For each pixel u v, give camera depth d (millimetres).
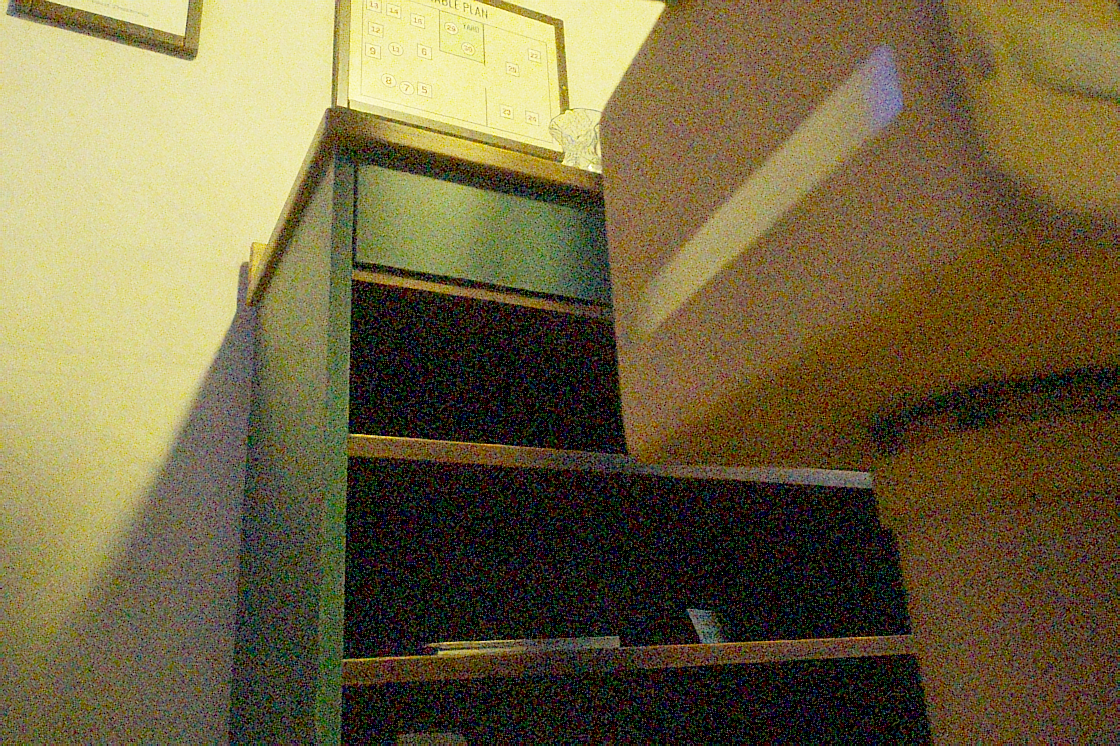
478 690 1231
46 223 1197
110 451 1141
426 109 1542
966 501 426
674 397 511
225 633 1134
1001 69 321
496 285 927
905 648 1034
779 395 439
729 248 457
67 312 1172
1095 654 379
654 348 541
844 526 1382
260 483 1071
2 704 1002
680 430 512
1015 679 397
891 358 391
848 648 994
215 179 1332
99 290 1200
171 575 1127
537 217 981
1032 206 302
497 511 1112
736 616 1477
